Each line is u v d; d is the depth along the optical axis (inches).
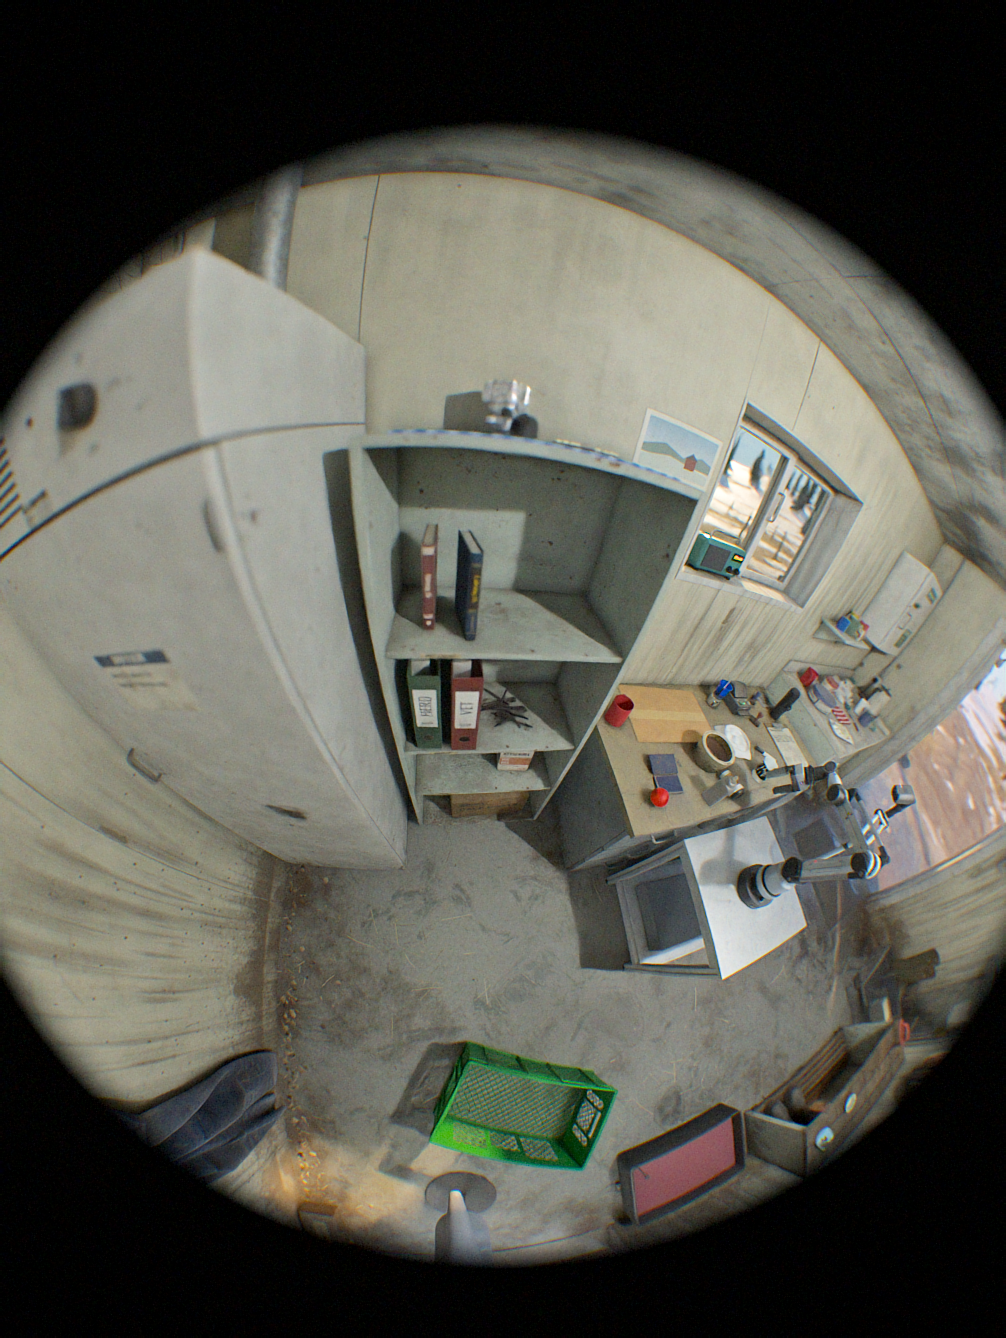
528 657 26.98
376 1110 19.48
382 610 23.15
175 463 5.13
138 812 16.97
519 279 11.18
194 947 18.62
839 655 53.11
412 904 47.23
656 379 17.87
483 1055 27.52
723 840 34.40
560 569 33.52
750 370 15.05
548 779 50.02
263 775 19.92
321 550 16.47
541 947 44.34
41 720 7.36
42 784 6.80
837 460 20.00
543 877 53.73
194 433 4.75
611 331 14.71
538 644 27.93
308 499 13.44
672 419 20.76
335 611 20.15
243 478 7.69
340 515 18.70
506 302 12.89
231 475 6.98
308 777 20.53
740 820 59.82
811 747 45.43
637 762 39.64
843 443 17.89
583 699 37.58
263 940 32.60
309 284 8.45
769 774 30.99
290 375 7.84
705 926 27.02
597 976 40.69
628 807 34.83
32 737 6.39
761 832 35.24
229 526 7.77
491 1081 26.27
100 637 8.33
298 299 9.25
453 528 28.65
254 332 4.46
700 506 16.82
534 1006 36.67
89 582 6.25
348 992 34.02
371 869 50.30
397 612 28.86
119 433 3.27
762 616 41.61
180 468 5.34
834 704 43.35
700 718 47.00
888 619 35.37
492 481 25.43
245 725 15.30
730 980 37.48
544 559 32.41
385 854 39.07
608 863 52.65
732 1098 17.87
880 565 31.96
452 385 18.41
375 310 12.01
